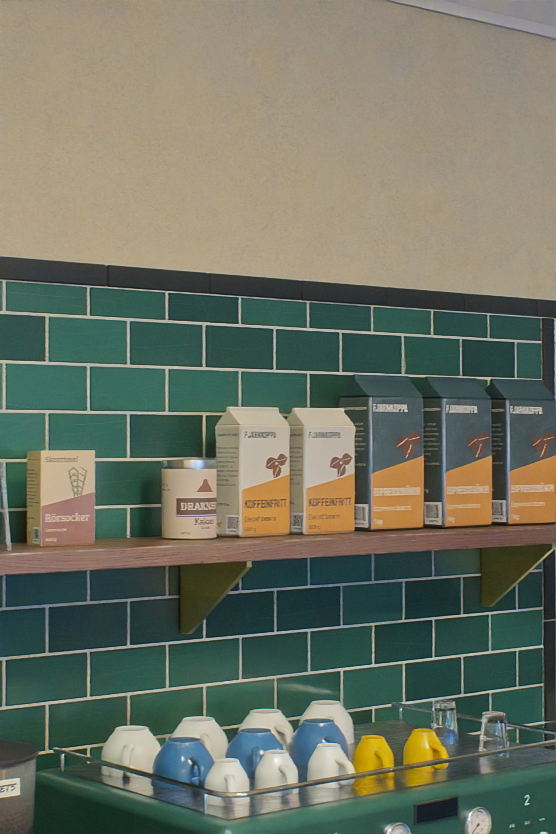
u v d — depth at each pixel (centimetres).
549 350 325.2
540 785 242.7
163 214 268.5
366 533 272.8
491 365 315.3
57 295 255.1
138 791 227.4
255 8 281.2
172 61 270.1
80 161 258.7
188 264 271.5
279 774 224.7
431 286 306.3
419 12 305.5
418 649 302.1
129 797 225.2
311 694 285.9
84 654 257.2
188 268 271.5
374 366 296.4
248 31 280.1
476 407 292.6
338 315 291.2
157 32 268.3
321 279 289.5
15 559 224.7
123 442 262.3
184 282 269.9
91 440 258.6
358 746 238.3
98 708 258.6
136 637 263.4
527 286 322.7
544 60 326.8
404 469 282.4
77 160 258.4
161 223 268.2
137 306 264.4
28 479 242.0
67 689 255.1
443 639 306.2
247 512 260.6
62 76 256.9
